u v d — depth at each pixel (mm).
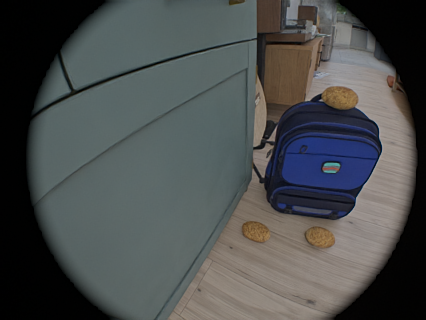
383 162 843
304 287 468
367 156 433
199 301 466
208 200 418
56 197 134
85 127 140
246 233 585
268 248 578
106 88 147
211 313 439
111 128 163
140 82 177
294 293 459
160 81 199
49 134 115
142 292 275
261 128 835
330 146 447
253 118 538
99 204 175
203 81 271
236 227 652
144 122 196
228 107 383
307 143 462
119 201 198
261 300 456
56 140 121
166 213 285
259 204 724
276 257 551
